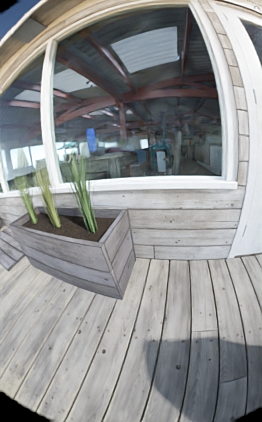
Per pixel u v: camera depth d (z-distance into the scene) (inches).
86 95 104.81
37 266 30.16
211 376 6.21
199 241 31.75
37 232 21.90
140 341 15.67
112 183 30.17
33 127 132.23
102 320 19.90
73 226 28.41
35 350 8.76
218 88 18.47
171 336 16.11
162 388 5.99
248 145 20.45
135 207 31.58
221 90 18.28
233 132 20.79
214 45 12.25
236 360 7.32
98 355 12.24
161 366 10.40
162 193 28.85
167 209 30.15
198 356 10.95
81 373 7.70
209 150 149.09
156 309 22.36
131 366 10.64
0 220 56.64
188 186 26.39
